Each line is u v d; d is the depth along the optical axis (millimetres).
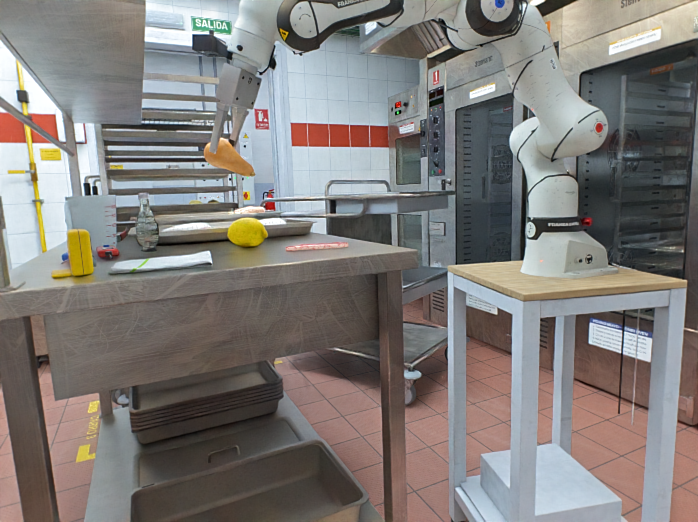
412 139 4124
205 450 1466
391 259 893
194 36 935
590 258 1069
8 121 2923
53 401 2341
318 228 3941
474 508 1241
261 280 783
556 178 1047
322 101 3822
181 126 2213
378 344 2401
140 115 1529
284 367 2689
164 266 766
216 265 803
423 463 1685
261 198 5398
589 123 945
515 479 972
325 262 832
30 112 2967
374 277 961
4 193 2957
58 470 1728
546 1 2372
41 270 824
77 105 1340
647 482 1054
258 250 1011
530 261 1094
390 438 975
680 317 972
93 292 674
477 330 3003
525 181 2549
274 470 1272
